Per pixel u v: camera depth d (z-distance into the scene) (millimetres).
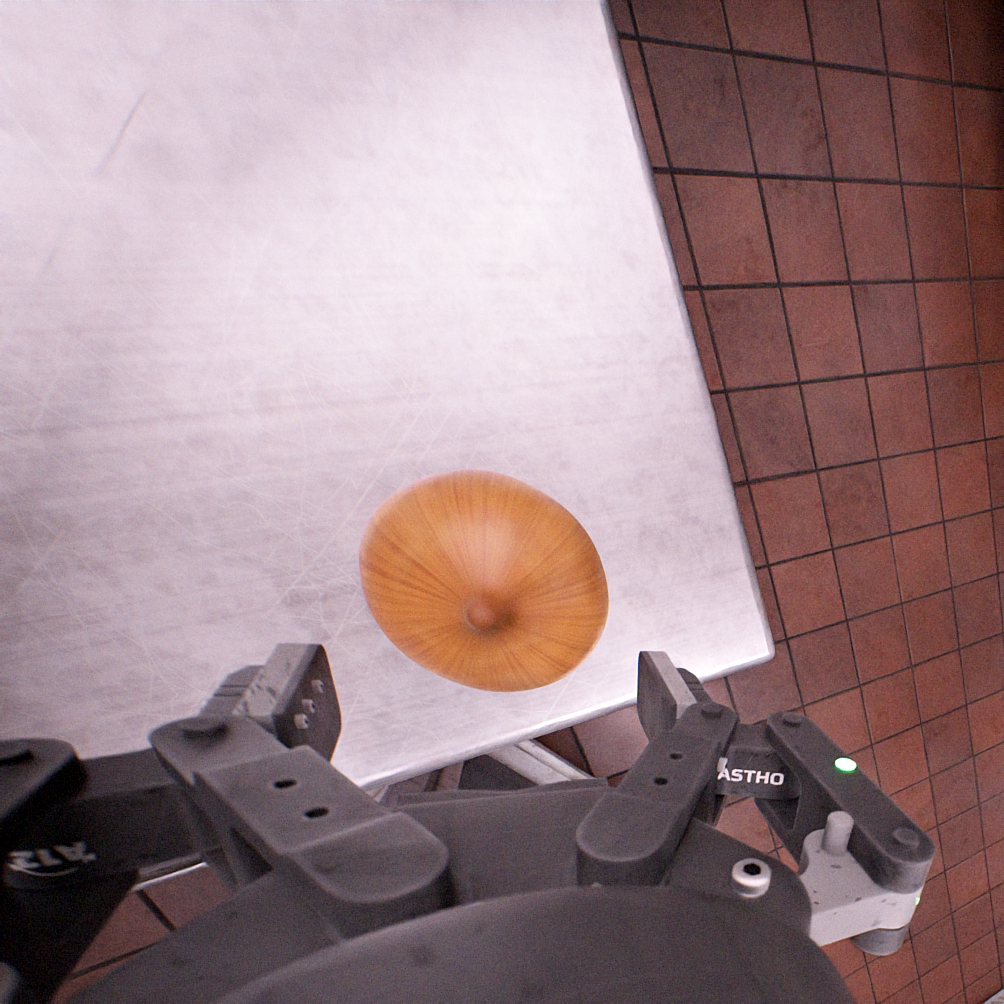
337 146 184
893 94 1091
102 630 186
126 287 171
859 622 1345
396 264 198
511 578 183
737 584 284
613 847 78
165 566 189
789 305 1094
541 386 226
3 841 71
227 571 196
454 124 196
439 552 177
